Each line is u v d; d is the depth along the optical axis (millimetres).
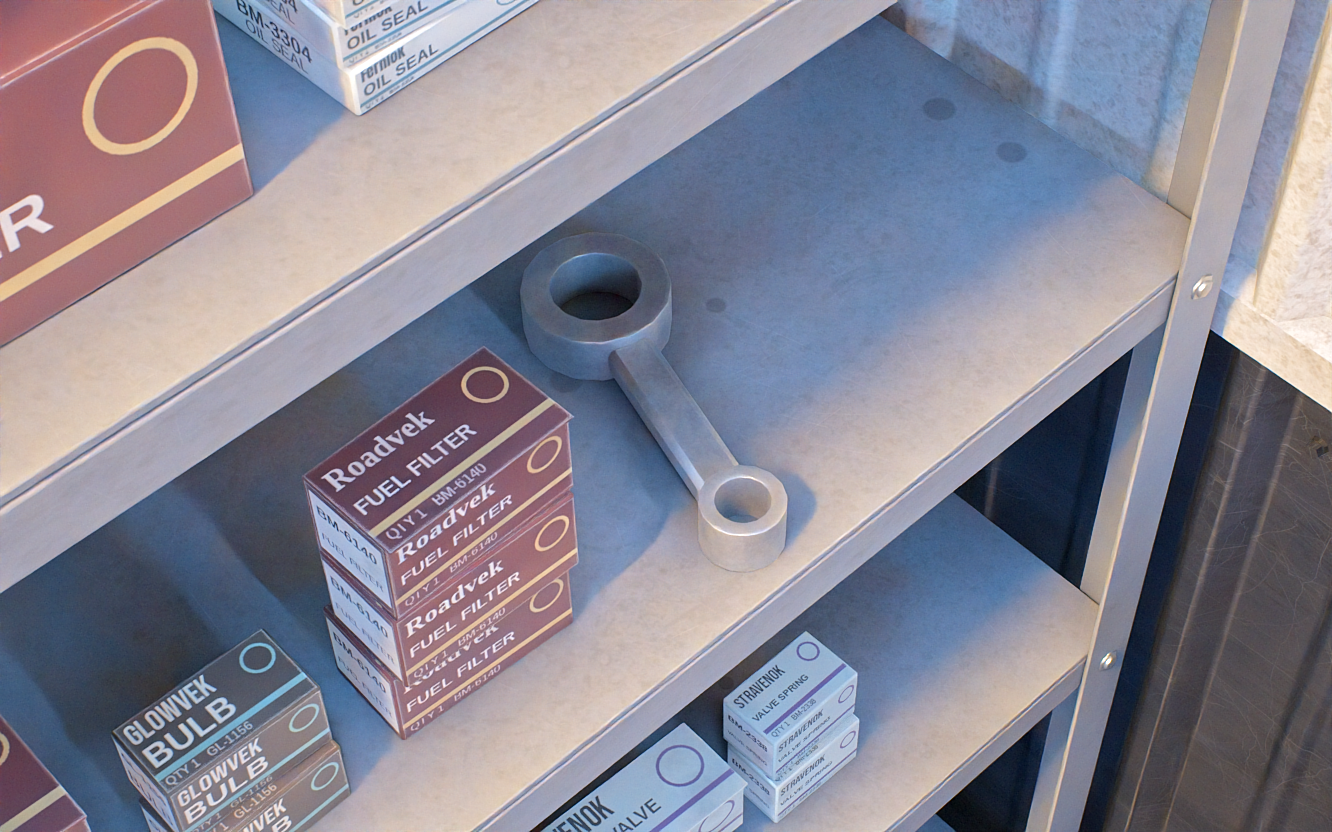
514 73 615
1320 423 1070
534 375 939
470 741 830
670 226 991
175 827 760
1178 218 990
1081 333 950
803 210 996
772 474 875
